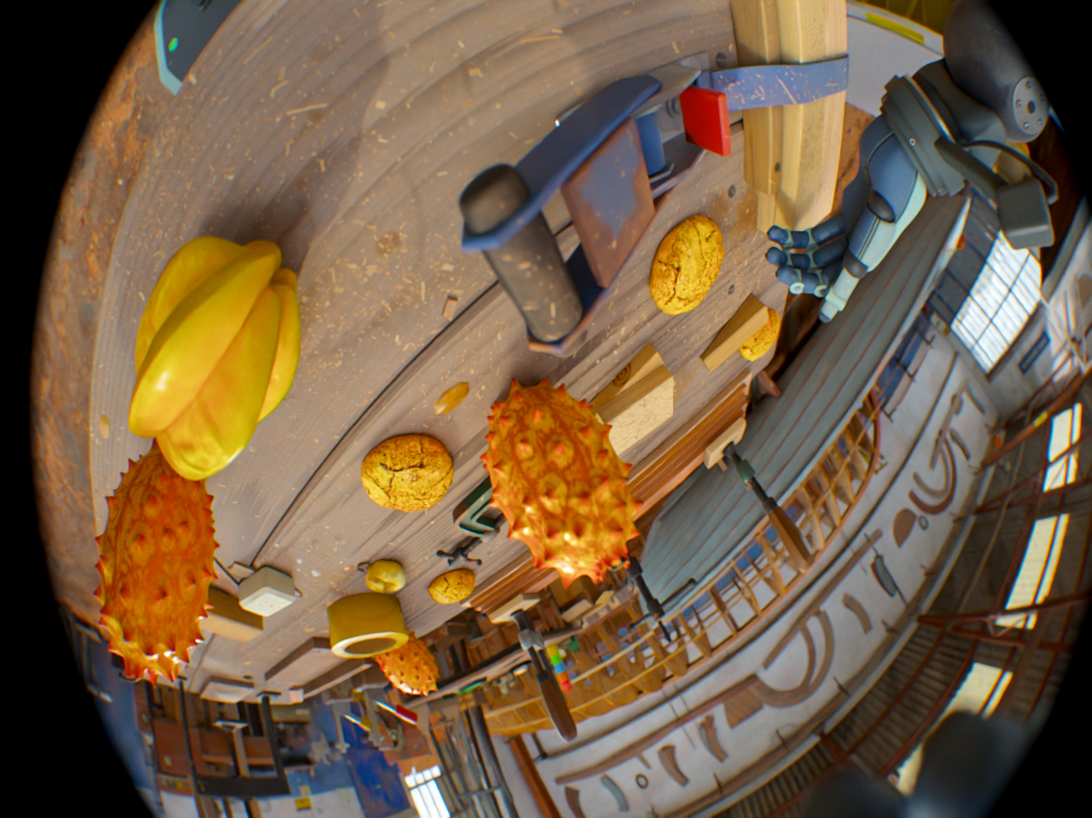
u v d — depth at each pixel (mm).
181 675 183
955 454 4225
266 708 372
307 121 71
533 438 168
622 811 4366
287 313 86
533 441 167
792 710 4214
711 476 2285
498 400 229
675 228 200
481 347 193
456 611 489
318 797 1726
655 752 4914
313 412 152
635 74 122
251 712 486
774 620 5155
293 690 431
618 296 222
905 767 1362
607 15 95
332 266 115
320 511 199
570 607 2229
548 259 97
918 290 1168
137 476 50
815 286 183
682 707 5200
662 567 2392
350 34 58
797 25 85
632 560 405
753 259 273
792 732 3977
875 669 3640
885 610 4094
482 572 423
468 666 3102
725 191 201
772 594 5491
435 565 345
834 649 4368
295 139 72
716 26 109
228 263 60
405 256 134
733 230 233
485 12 78
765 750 4042
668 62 121
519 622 427
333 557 240
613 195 105
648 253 209
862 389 1357
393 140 98
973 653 1523
